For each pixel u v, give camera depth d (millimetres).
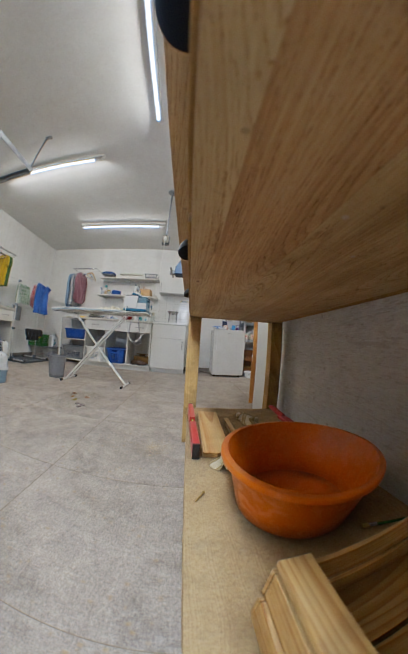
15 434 787
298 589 79
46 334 4154
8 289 2931
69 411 1307
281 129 101
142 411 1573
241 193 180
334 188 147
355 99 59
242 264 369
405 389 392
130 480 693
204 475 487
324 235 232
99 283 4309
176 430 1272
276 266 360
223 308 847
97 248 4343
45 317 4180
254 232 254
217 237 277
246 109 90
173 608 193
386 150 86
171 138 233
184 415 1119
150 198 2644
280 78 63
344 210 174
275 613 75
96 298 4282
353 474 355
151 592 231
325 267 332
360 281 367
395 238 192
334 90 59
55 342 3859
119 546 360
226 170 151
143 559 332
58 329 4181
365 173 117
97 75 801
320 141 102
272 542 249
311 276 387
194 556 224
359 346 603
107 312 2336
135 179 2229
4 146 1203
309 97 70
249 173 152
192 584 165
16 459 599
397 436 381
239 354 3743
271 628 65
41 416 1102
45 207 2582
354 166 115
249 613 110
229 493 410
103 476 682
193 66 67
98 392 1943
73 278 3764
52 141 1394
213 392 2461
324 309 689
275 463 512
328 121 84
